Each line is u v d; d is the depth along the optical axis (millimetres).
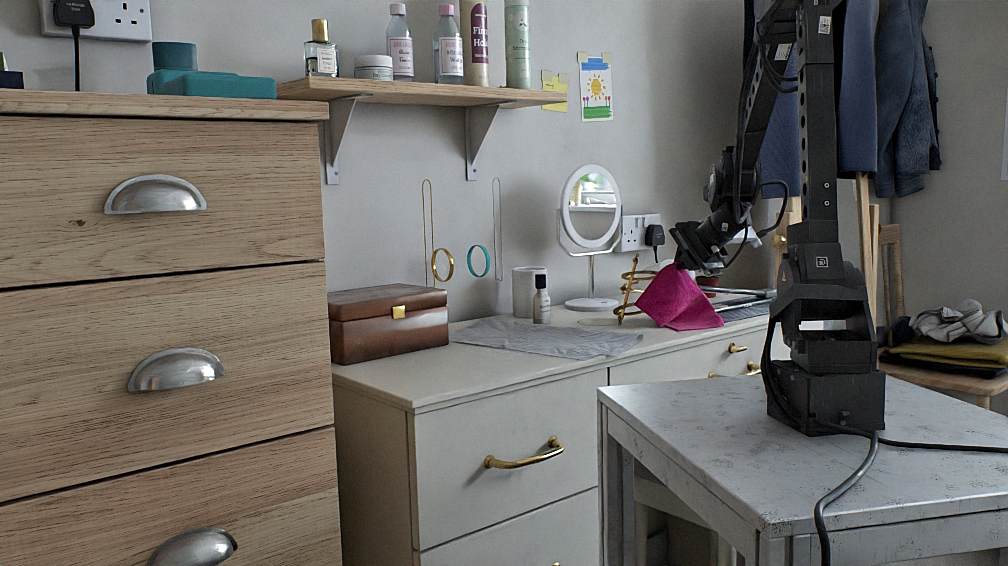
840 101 2150
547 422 1268
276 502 975
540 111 1791
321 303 991
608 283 1978
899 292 2741
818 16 949
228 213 908
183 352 886
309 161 965
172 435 889
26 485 802
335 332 1304
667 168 2084
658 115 2044
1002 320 2291
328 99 1434
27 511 804
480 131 1642
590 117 1890
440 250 1650
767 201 2386
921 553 717
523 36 1589
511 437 1222
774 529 680
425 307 1400
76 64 1168
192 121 875
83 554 841
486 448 1192
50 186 794
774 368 947
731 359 1571
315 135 968
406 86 1370
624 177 1983
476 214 1701
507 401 1211
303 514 999
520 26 1584
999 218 2621
